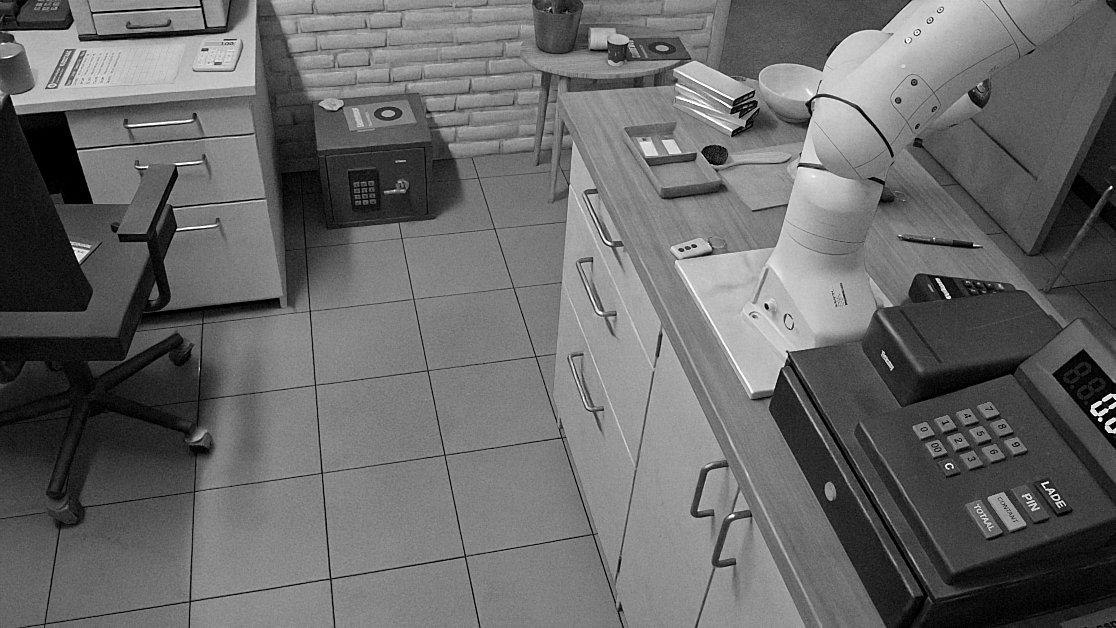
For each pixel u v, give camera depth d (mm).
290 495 2202
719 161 1598
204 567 2041
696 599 1438
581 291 1923
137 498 2167
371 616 1980
